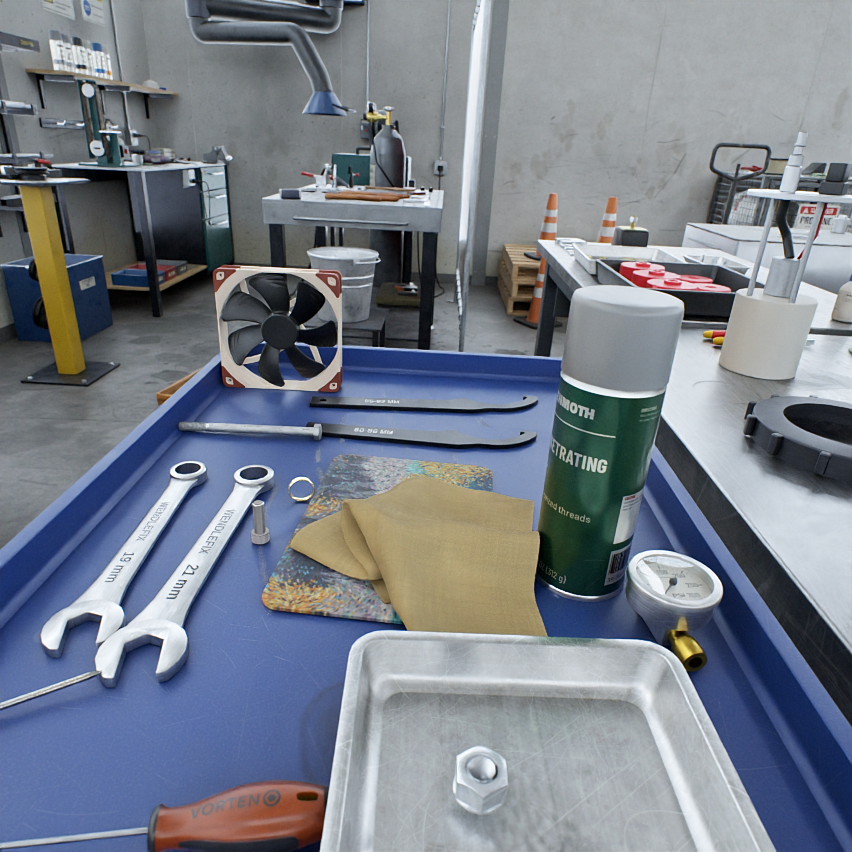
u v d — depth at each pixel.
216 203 4.930
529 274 4.739
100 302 3.700
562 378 0.383
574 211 5.242
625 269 1.247
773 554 0.429
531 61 4.799
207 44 4.832
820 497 0.503
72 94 3.940
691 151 5.018
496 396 0.758
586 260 1.402
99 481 0.484
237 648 0.365
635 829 0.274
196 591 0.400
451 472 0.569
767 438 0.577
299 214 2.760
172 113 5.044
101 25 4.216
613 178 5.124
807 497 0.502
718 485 0.516
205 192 4.692
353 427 0.644
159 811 0.253
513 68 4.823
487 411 0.712
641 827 0.275
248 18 4.282
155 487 0.526
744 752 0.317
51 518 0.426
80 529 0.460
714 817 0.271
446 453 0.611
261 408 0.691
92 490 0.474
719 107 4.881
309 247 5.448
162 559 0.438
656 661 0.338
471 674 0.342
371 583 0.418
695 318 1.051
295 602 0.399
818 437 0.554
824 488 0.517
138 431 0.555
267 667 0.353
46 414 2.616
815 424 0.645
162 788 0.285
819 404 0.633
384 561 0.406
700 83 4.818
